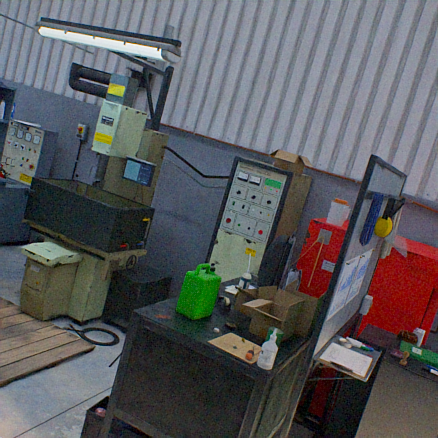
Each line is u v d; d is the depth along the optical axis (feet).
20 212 20.082
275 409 9.230
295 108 17.340
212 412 8.182
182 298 9.127
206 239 18.573
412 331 12.317
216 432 8.163
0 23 22.416
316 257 13.208
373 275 12.096
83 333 14.418
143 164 14.766
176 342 8.412
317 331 7.744
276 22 17.399
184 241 18.938
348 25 16.442
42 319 14.136
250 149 17.661
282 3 17.297
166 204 19.202
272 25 17.584
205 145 18.487
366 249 9.650
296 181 15.408
